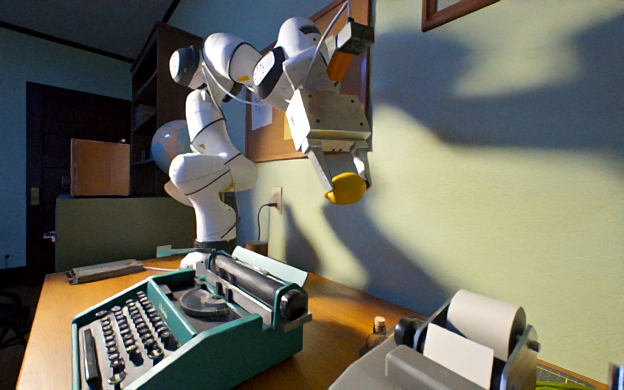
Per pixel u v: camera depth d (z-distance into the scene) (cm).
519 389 23.6
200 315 44.9
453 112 60.5
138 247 108.0
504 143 53.3
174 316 41.0
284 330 39.6
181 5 209.5
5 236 258.6
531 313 50.1
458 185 59.6
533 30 50.0
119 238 103.6
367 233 77.8
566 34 46.7
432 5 62.9
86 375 33.4
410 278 68.0
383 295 73.8
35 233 260.8
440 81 62.6
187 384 32.9
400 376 24.2
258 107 120.9
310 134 41.5
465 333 27.8
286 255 106.9
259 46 122.7
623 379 15.2
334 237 87.6
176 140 121.0
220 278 53.9
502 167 53.6
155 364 34.4
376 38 75.7
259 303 42.9
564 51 46.9
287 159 106.6
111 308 49.7
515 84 52.0
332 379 41.0
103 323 44.5
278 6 111.6
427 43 64.9
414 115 67.3
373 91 76.4
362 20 77.3
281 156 106.8
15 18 249.5
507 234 52.9
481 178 56.3
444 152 61.9
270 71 51.2
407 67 68.7
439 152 62.7
